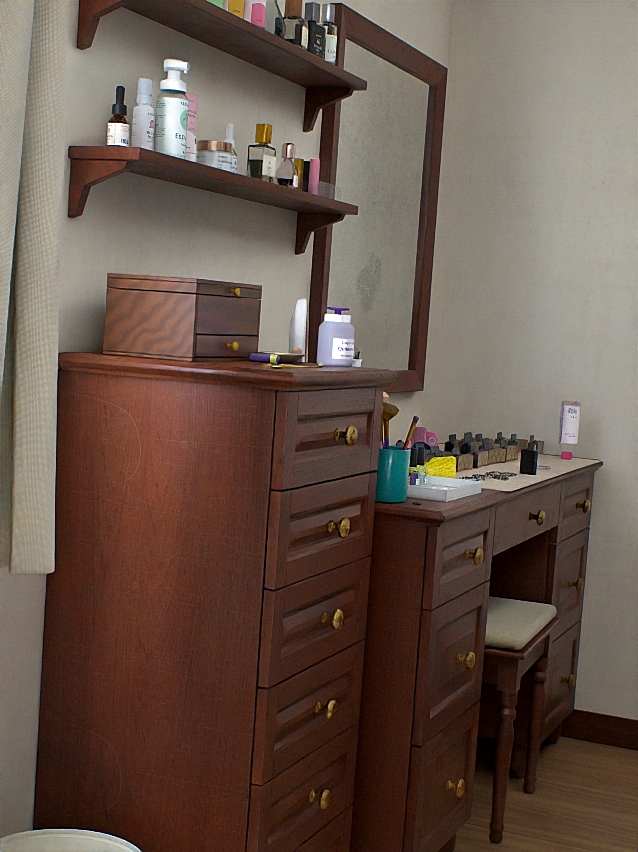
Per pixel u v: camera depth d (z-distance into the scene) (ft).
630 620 11.920
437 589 8.007
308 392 6.830
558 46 11.911
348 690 7.818
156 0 7.120
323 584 7.257
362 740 8.147
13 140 5.377
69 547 7.134
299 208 9.298
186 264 8.271
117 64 7.367
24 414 5.809
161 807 6.996
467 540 8.568
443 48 12.138
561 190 11.965
